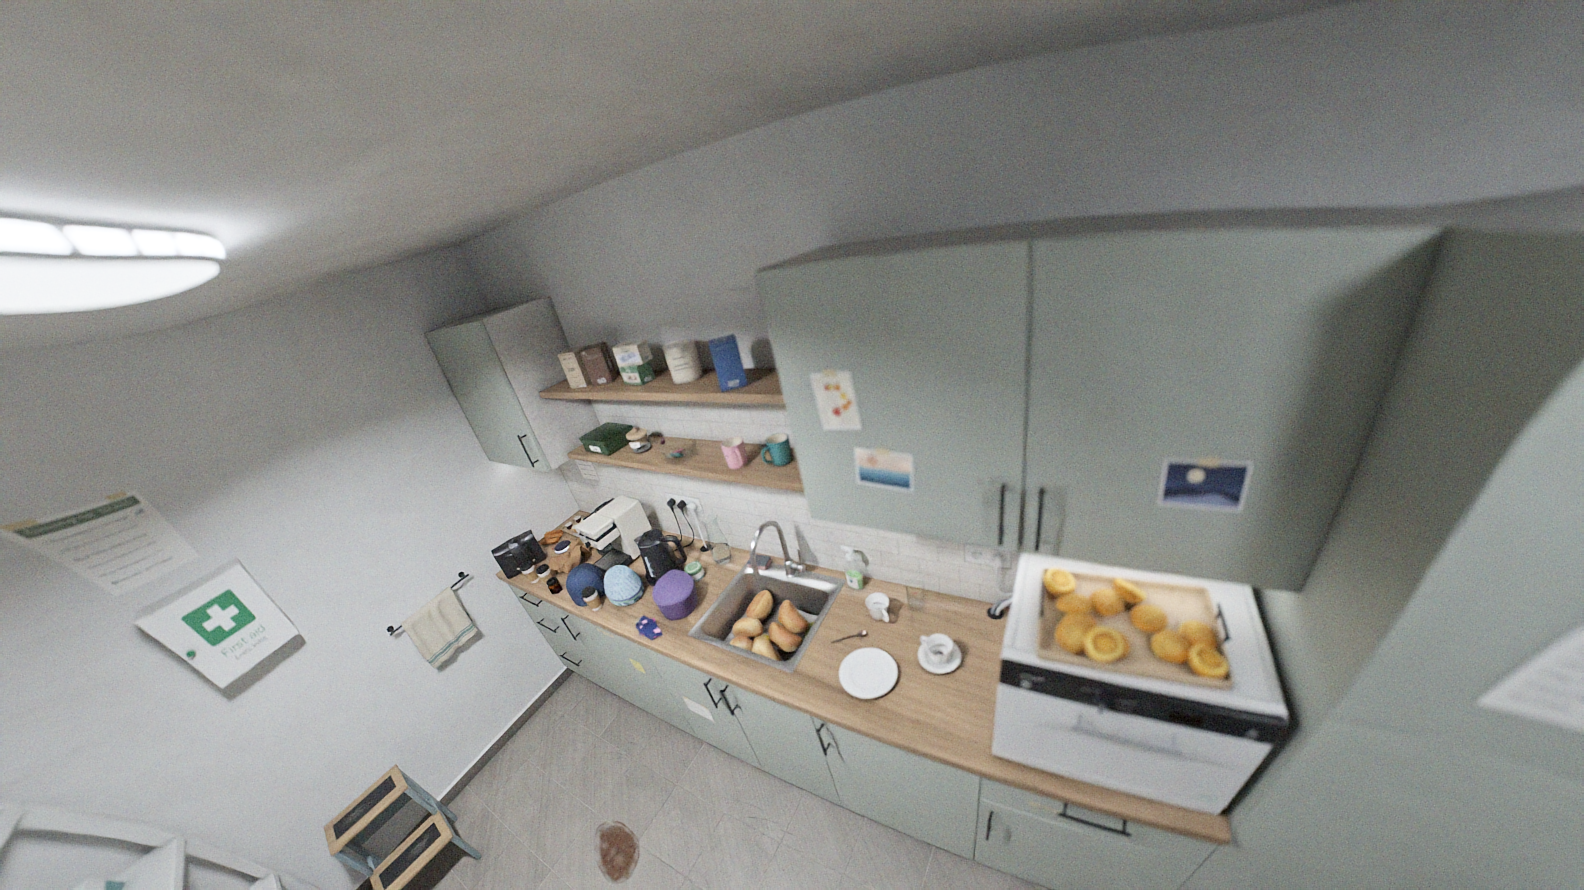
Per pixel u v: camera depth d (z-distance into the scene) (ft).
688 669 5.794
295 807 5.033
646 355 5.495
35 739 3.517
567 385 6.310
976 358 2.965
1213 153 2.612
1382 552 1.920
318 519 5.393
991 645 4.937
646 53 1.717
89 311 2.573
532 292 6.474
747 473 5.266
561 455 6.742
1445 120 2.005
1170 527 2.910
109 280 1.560
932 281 2.842
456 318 6.829
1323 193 2.416
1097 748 3.241
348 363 5.578
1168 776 3.056
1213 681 2.643
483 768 7.533
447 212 3.828
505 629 7.960
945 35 2.180
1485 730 1.791
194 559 4.213
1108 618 3.317
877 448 3.686
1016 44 2.469
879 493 3.921
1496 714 1.736
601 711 8.344
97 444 3.589
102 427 3.604
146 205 1.416
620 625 6.195
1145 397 2.601
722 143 4.101
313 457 5.301
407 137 1.764
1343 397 2.088
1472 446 1.454
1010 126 3.085
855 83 2.951
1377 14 1.937
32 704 3.484
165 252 1.596
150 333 3.792
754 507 6.568
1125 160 2.875
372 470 5.979
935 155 3.409
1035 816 4.010
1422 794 2.098
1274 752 2.632
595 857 6.086
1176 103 2.569
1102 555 3.252
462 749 7.245
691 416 6.195
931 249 2.745
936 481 3.597
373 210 2.772
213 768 4.354
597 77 1.835
